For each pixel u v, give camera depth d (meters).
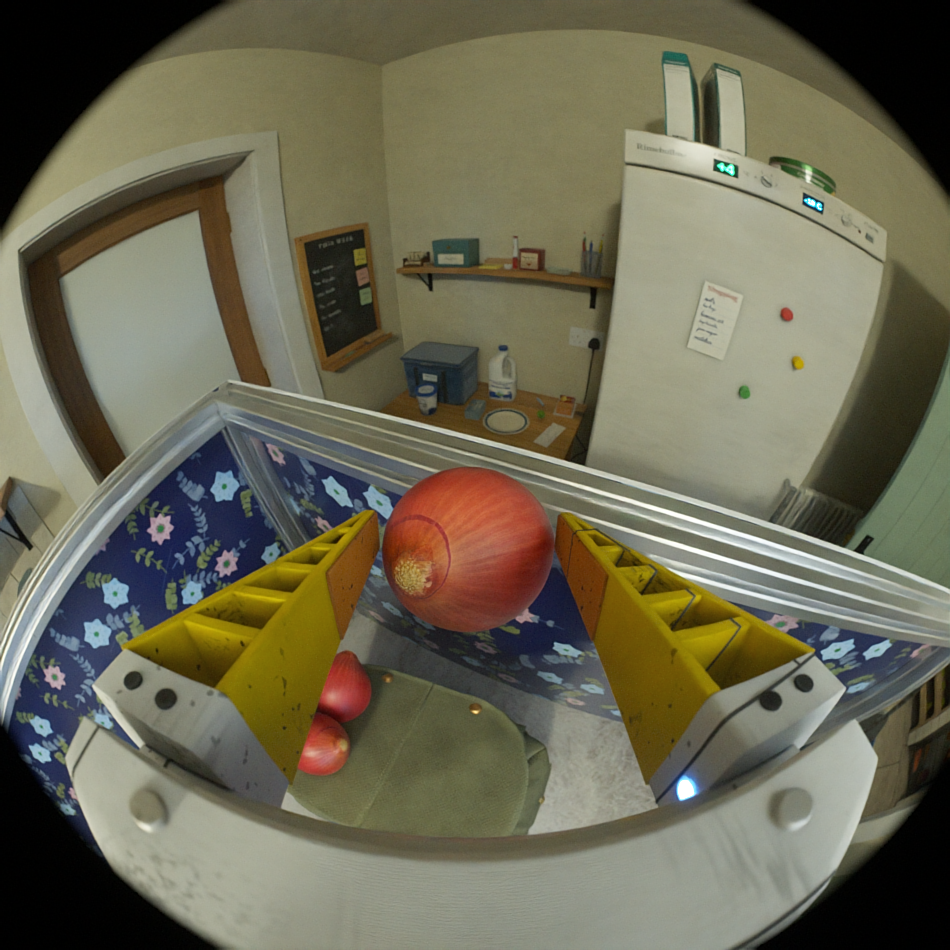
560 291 1.283
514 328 1.482
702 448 0.749
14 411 0.222
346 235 1.147
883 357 0.679
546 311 1.367
